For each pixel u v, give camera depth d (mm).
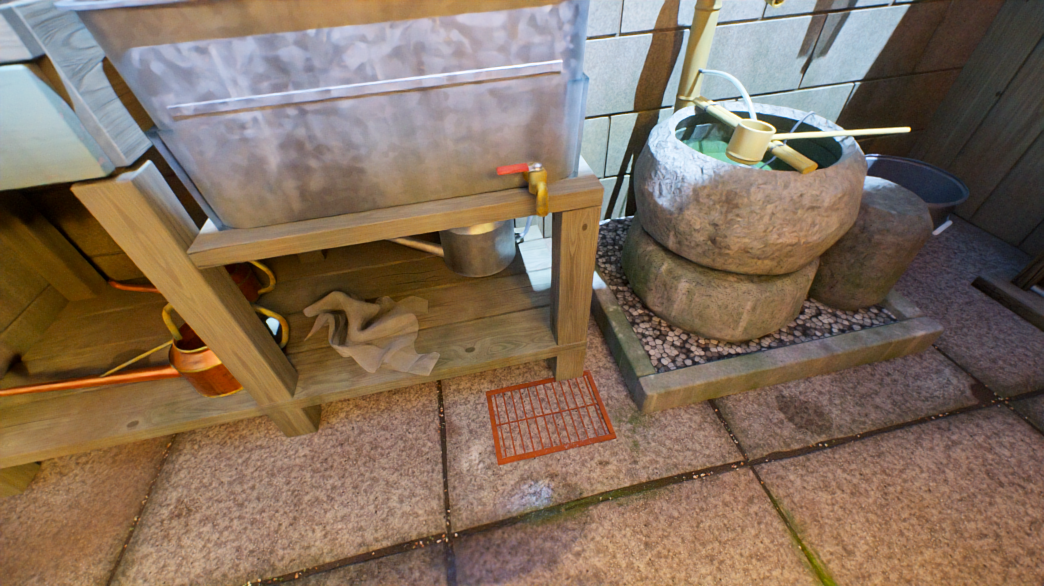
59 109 434
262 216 587
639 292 1024
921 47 1217
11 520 807
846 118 1326
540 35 500
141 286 995
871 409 883
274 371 763
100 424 799
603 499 781
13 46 392
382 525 766
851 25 1130
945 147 1368
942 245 1266
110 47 429
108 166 484
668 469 813
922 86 1305
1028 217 1199
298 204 586
